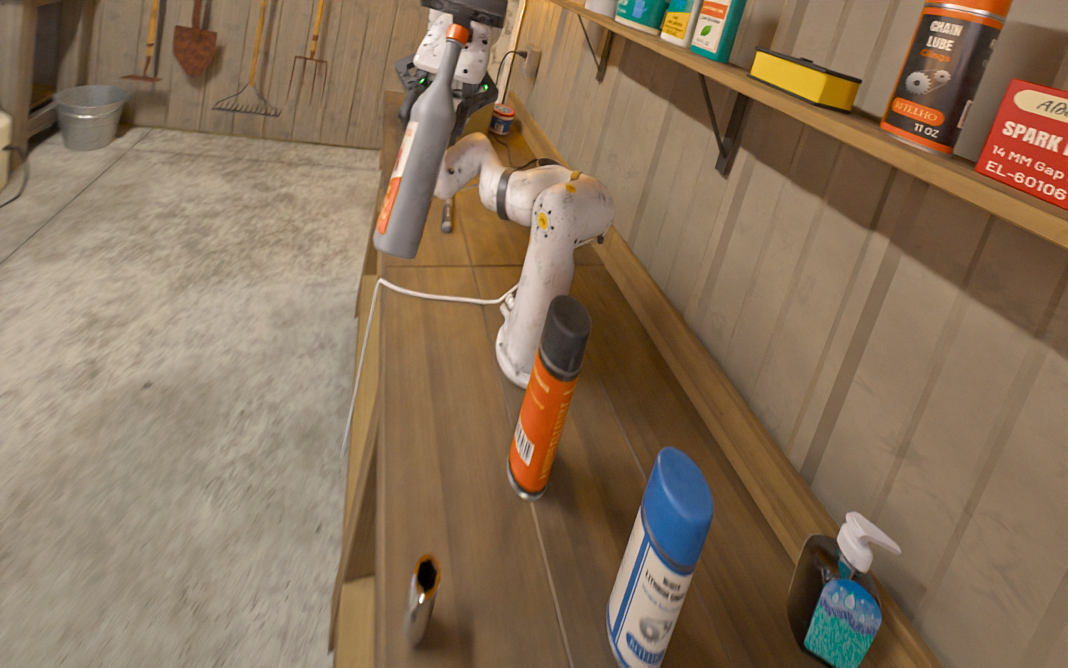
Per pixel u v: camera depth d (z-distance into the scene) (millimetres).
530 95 1753
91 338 1368
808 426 588
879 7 607
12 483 1026
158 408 1249
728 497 612
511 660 408
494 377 678
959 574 445
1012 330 440
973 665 426
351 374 1507
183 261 1728
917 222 527
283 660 906
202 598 950
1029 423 420
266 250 1905
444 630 414
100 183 1980
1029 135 375
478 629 421
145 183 2064
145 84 2416
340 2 2703
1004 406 436
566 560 491
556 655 420
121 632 879
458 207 1088
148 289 1575
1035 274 432
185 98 2504
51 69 2250
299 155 2675
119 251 1684
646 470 613
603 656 429
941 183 369
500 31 708
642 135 1045
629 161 1075
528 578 467
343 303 1768
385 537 463
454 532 485
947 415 473
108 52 2323
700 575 516
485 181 827
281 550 1055
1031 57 461
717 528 570
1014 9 480
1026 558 408
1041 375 418
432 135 420
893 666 455
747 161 751
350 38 2772
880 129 477
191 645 889
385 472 518
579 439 626
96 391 1243
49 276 1512
